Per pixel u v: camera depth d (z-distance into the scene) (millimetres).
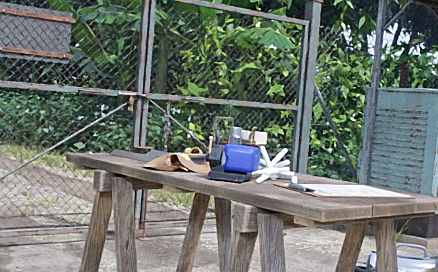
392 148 5665
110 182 2247
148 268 4045
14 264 3891
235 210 1733
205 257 4451
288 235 5460
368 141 5816
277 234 1734
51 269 3847
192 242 2693
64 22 4405
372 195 1833
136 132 4767
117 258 2212
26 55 4271
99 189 2223
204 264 4257
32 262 3968
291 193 1776
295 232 5618
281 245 1738
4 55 4186
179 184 1941
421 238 5364
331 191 1849
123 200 2242
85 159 2334
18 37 4229
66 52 4432
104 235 2370
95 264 2386
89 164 2313
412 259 3719
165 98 4887
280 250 1733
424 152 5412
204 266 4205
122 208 2235
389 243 2017
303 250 4923
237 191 1759
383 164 5735
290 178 2142
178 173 2041
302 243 5178
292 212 1614
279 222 1744
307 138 5800
